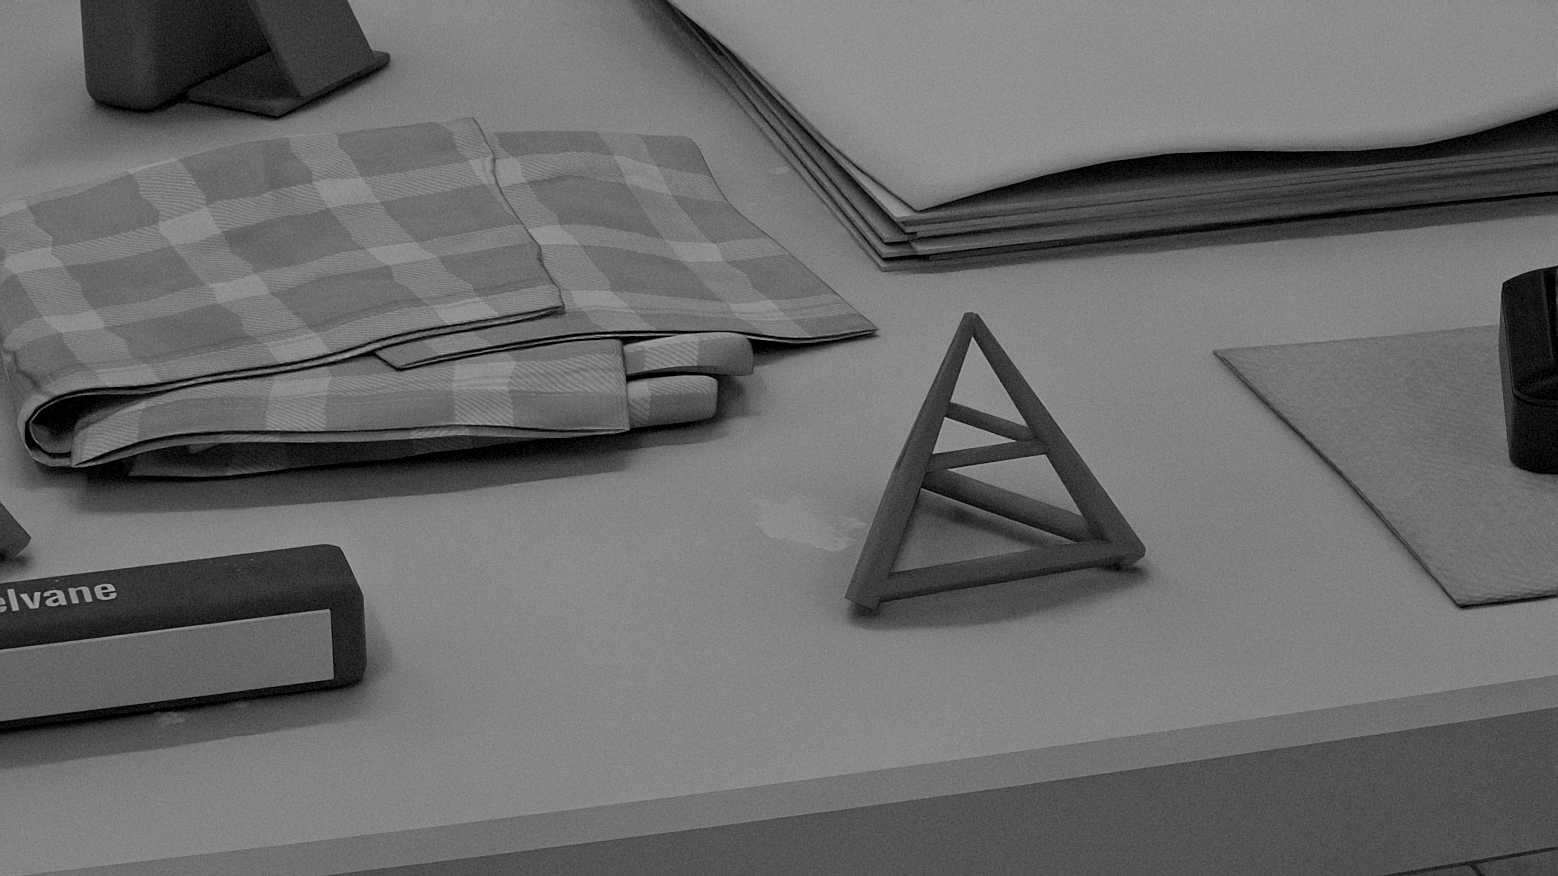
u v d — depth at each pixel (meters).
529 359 0.867
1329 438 0.860
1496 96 1.018
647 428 0.872
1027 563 0.787
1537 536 0.810
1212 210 0.990
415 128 0.999
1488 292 0.952
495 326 0.890
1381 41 1.068
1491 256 0.976
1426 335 0.919
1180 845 0.739
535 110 1.087
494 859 0.699
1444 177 1.010
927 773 0.720
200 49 1.097
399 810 0.704
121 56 1.078
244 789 0.711
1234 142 0.986
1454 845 0.758
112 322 0.896
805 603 0.786
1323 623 0.776
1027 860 0.731
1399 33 1.072
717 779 0.715
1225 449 0.860
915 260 0.969
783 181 1.029
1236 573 0.799
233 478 0.846
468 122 1.003
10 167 1.045
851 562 0.805
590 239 0.949
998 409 0.882
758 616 0.781
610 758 0.723
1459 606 0.783
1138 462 0.853
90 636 0.725
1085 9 1.111
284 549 0.756
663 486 0.841
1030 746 0.727
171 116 1.085
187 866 0.686
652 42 1.148
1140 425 0.873
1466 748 0.749
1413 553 0.806
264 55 1.123
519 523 0.823
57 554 0.808
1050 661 0.761
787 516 0.826
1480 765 0.751
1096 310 0.940
